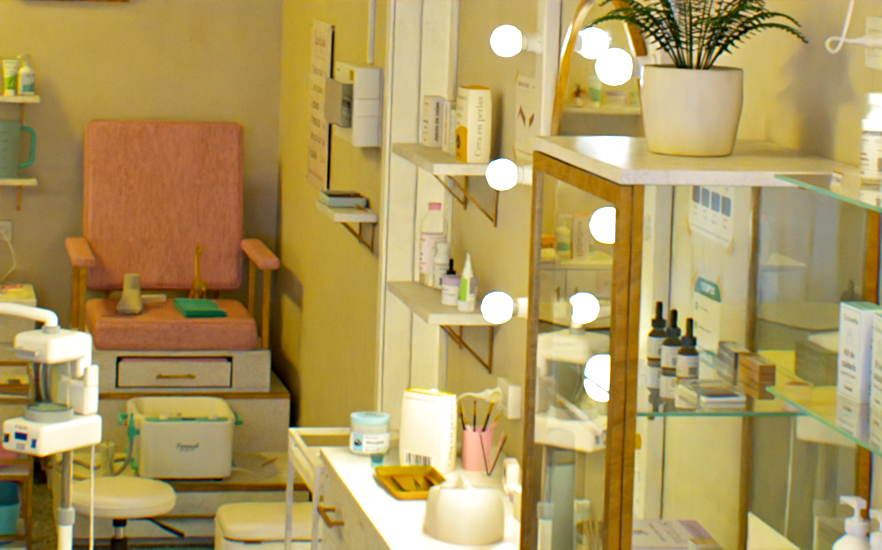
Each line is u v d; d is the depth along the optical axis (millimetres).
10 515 7866
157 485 7553
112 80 9530
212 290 9366
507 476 5337
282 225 9492
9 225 9447
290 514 6271
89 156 9343
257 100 9637
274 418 8883
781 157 3737
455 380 6340
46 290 9511
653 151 3729
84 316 8823
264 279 8938
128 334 8770
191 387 8846
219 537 7557
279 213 9582
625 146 3834
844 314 3328
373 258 7547
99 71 9520
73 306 9233
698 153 3693
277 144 9658
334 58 8380
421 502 5257
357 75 7460
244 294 9654
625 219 3471
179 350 8840
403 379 7349
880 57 3482
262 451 8879
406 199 7332
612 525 3483
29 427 5909
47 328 5969
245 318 8887
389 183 7321
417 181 7324
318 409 8511
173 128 9416
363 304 7696
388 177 7327
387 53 7339
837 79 3730
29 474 7832
